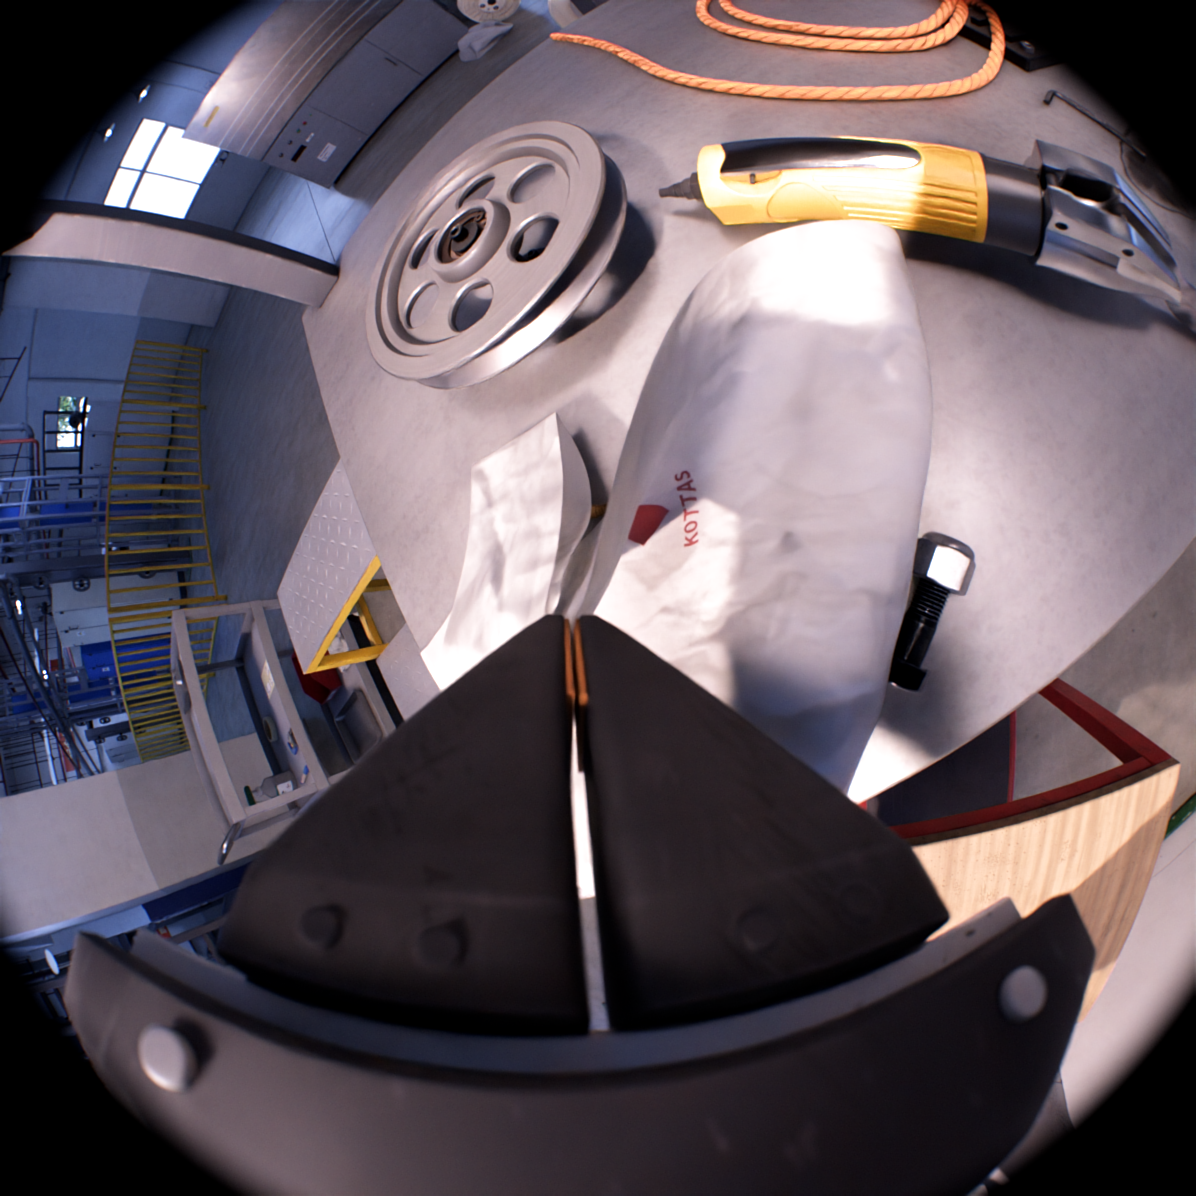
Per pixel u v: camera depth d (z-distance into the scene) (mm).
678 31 131
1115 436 89
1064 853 202
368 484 283
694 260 165
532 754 58
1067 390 98
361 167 1712
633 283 180
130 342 3871
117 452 3997
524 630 92
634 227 175
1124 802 172
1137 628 512
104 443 3656
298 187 2322
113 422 3705
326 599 729
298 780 1262
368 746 1544
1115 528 95
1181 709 420
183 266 179
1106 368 85
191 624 3892
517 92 198
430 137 1382
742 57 122
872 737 153
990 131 74
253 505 2321
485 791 50
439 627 257
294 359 1975
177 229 147
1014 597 122
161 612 2240
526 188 202
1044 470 110
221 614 1114
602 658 84
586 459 200
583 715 77
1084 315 84
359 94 1261
